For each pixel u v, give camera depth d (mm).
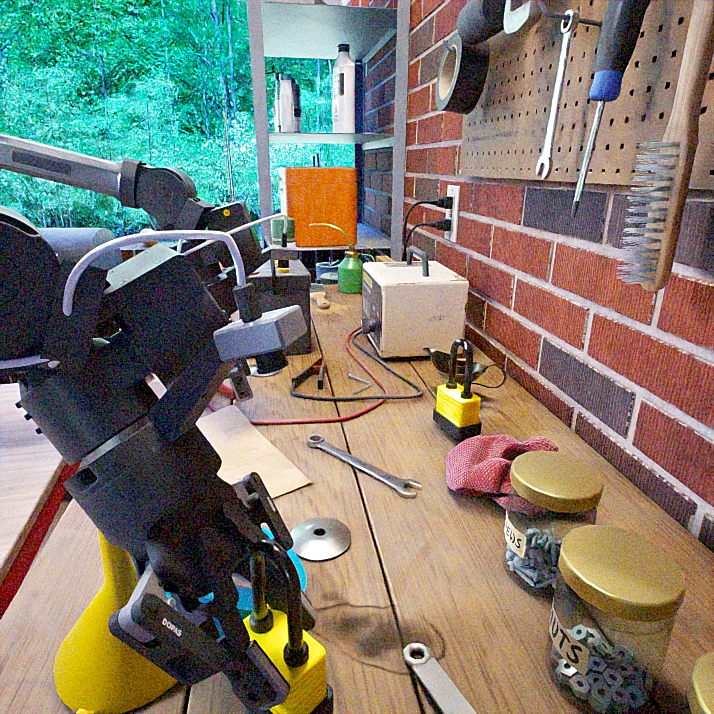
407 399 799
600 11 582
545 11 567
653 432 560
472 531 514
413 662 371
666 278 457
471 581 453
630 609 306
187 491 283
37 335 253
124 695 345
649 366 560
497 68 839
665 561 336
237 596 293
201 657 261
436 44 1196
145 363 303
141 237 239
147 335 290
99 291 258
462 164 1007
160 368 296
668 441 540
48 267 247
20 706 351
